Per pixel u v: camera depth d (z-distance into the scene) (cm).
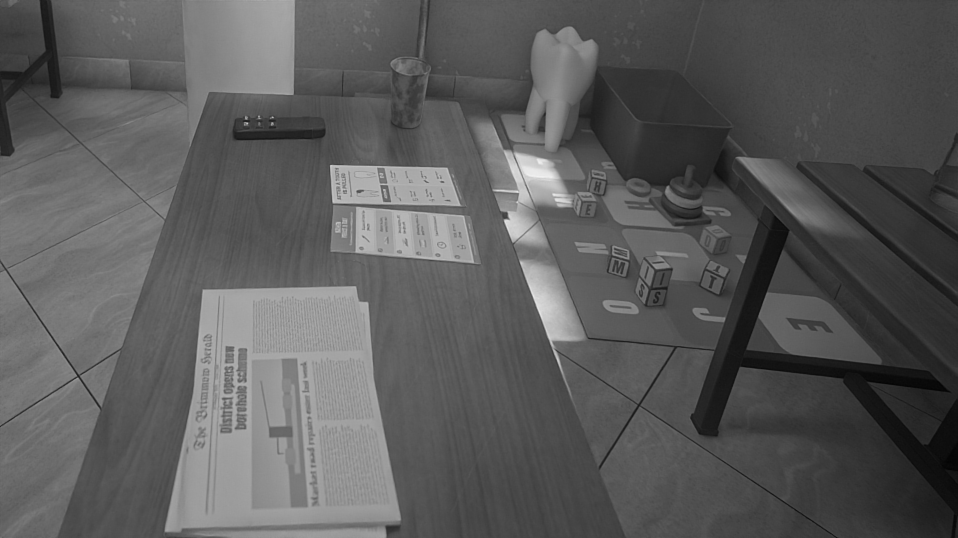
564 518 58.4
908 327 79.1
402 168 107.1
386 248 89.8
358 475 60.6
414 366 72.8
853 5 150.3
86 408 124.7
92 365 133.5
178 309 80.1
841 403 127.5
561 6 214.7
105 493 60.1
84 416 123.2
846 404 127.3
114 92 240.6
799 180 105.2
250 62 160.0
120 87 242.8
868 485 113.9
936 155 129.9
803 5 165.3
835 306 148.8
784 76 170.8
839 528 107.5
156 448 64.0
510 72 225.3
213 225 94.3
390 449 64.1
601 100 207.3
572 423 66.6
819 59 159.3
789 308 147.9
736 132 189.5
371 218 95.6
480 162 109.0
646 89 213.4
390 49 226.9
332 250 89.5
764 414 124.8
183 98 236.5
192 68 166.6
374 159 109.7
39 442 118.5
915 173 107.3
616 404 126.0
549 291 152.3
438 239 91.5
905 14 137.6
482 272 85.9
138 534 57.0
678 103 206.6
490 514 58.6
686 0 209.6
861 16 148.0
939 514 110.5
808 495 111.8
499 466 62.6
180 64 236.5
